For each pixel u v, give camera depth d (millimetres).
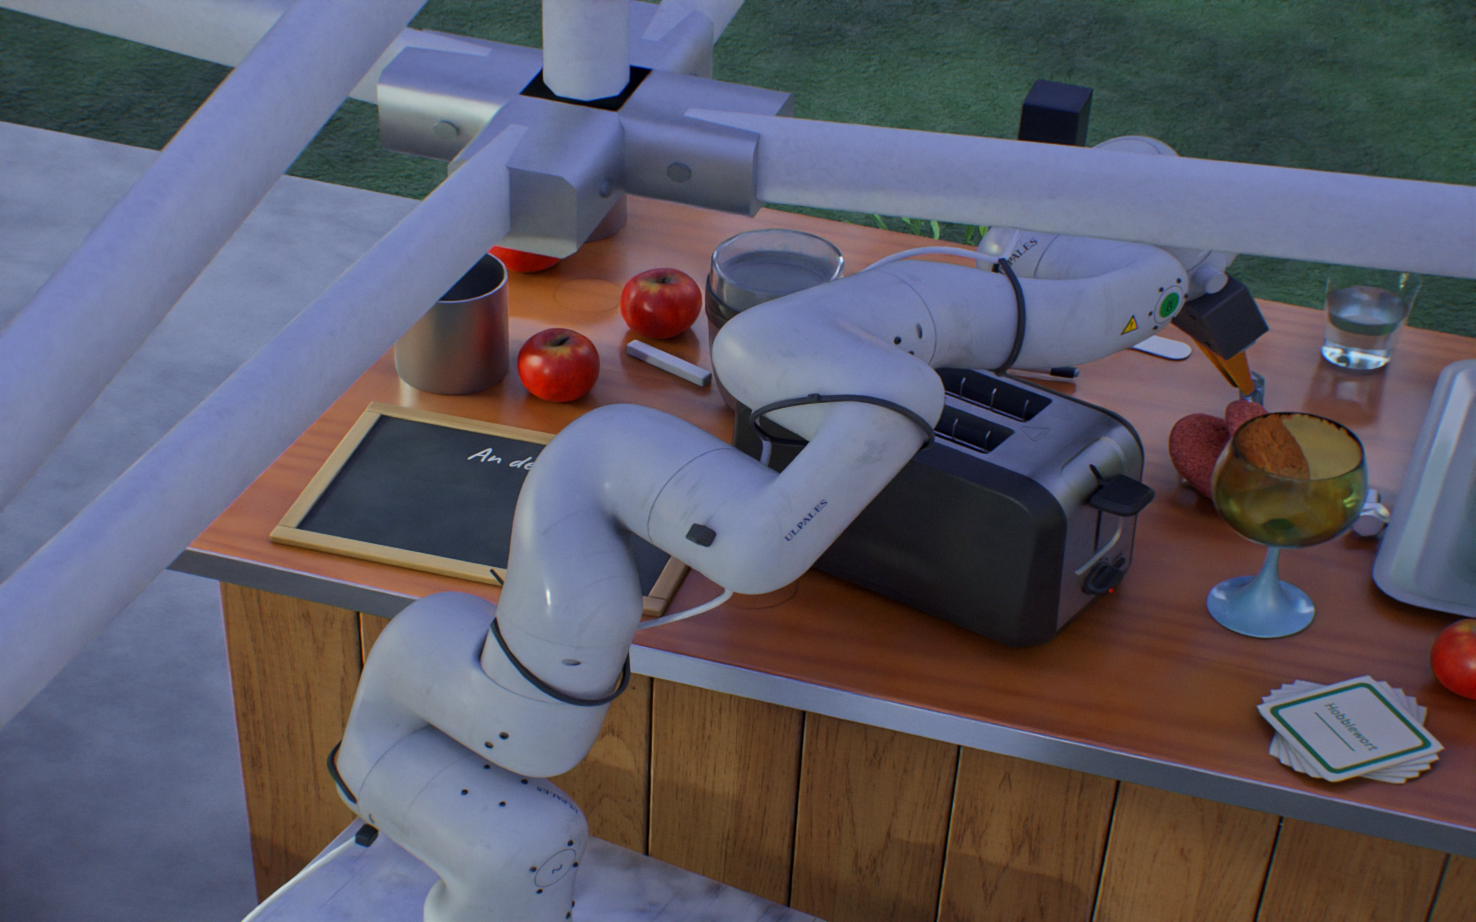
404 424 2445
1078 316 1960
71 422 818
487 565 2301
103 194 4374
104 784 3374
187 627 3597
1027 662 2236
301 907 2261
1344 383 2539
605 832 2488
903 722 2208
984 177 1154
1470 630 2191
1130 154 1138
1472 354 2579
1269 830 2244
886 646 2246
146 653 3557
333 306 1039
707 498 1827
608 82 1189
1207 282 2109
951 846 2367
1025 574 2176
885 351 1843
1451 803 2125
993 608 2214
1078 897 2362
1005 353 1966
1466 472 2440
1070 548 2179
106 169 4429
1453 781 2143
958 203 1166
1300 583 2320
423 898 2272
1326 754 2149
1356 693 2203
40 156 4454
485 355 2471
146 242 831
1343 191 1111
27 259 4230
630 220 2714
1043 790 2289
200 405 981
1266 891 2292
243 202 883
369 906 2264
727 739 2360
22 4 1267
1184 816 2261
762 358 1860
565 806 1956
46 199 4358
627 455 1861
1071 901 2368
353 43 926
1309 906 2288
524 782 1956
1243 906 2311
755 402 1877
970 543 2189
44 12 1267
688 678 2247
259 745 2551
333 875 2289
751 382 1869
